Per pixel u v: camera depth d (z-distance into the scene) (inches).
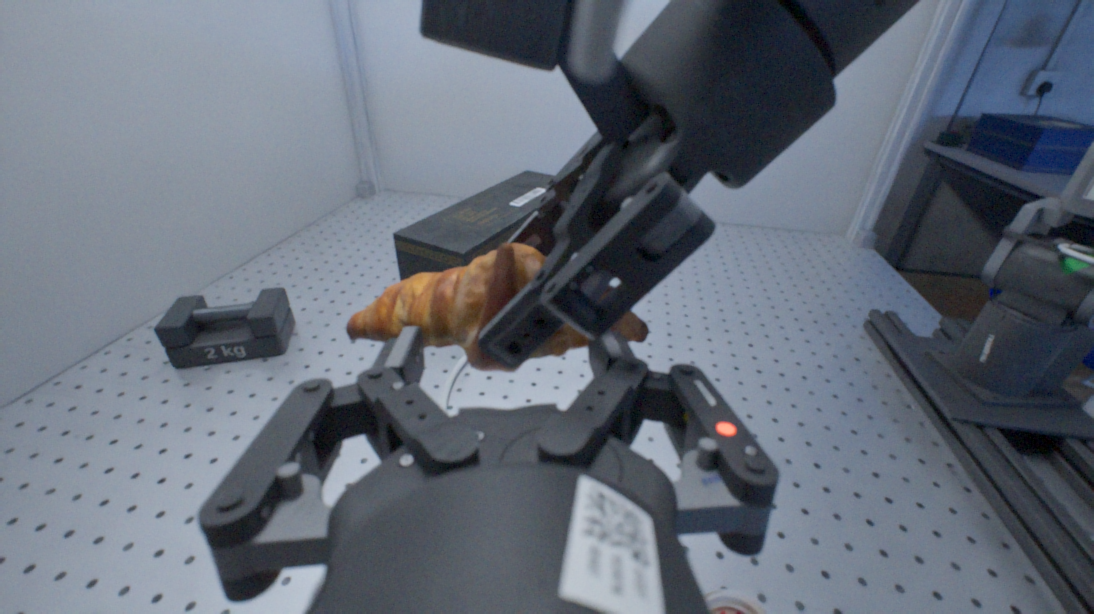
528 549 2.47
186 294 23.72
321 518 4.20
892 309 25.75
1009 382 17.19
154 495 14.21
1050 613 12.33
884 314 23.38
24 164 16.74
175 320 18.49
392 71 34.44
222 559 3.90
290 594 11.97
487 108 34.65
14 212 16.62
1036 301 16.08
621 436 5.66
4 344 16.79
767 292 26.83
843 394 19.50
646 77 6.36
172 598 11.77
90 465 15.03
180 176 22.64
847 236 34.56
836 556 13.43
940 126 75.74
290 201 30.30
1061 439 16.38
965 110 74.09
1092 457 15.54
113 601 11.66
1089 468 15.34
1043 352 16.33
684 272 28.58
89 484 14.44
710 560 13.18
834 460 16.46
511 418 5.26
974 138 68.50
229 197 25.59
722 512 4.45
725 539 4.71
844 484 15.60
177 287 23.18
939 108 74.46
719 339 22.58
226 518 3.83
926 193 76.94
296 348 20.63
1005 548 14.07
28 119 16.70
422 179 38.52
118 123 19.63
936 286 81.12
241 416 17.08
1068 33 66.85
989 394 17.46
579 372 20.02
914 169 79.62
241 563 3.96
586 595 2.27
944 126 75.66
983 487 15.45
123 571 12.28
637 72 6.49
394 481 4.31
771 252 31.71
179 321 18.44
